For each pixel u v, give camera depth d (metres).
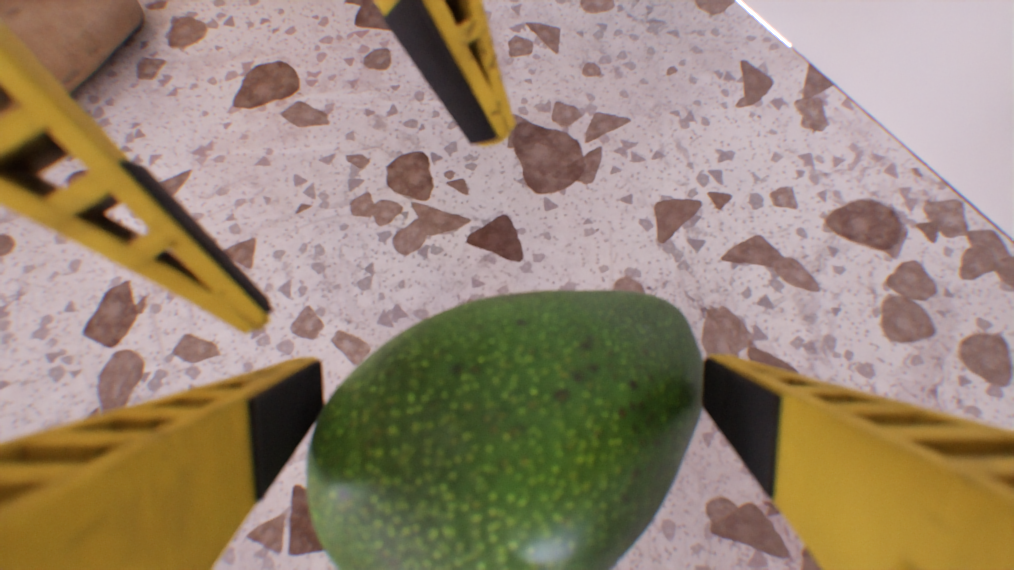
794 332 0.198
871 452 0.055
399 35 0.089
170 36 0.257
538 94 0.240
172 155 0.232
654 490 0.084
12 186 0.057
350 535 0.075
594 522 0.075
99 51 0.232
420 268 0.210
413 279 0.209
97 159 0.061
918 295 0.202
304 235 0.217
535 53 0.249
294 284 0.209
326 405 0.089
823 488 0.063
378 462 0.074
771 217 0.215
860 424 0.058
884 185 0.220
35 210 0.059
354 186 0.225
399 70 0.247
